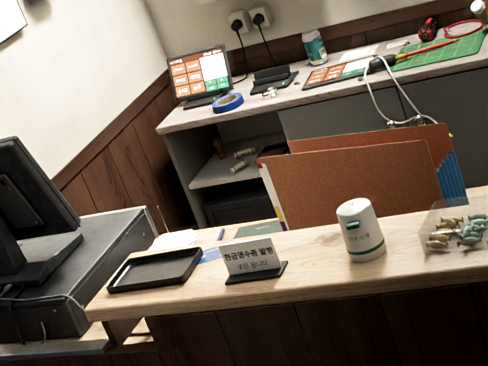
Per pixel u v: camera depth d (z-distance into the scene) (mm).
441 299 1567
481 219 1599
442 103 3158
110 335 1994
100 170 3574
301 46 3734
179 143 3815
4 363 2139
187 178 3825
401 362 1659
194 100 3785
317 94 3356
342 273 1668
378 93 3250
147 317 1886
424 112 3202
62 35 3507
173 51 4011
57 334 2252
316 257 1756
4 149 2183
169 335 1878
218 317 1802
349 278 1644
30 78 3334
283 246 1847
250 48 3839
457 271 1531
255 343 1790
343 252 1731
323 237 1812
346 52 3624
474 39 3190
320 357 1736
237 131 4027
